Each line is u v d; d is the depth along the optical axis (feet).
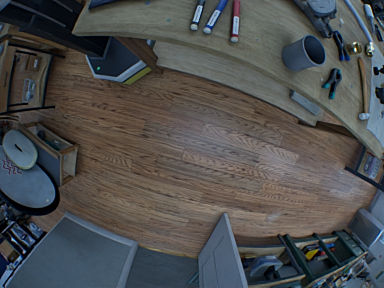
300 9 0.797
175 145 4.106
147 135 4.015
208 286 3.501
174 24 0.910
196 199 4.618
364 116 1.018
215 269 3.616
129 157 4.193
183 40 0.956
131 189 4.508
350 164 4.452
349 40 0.821
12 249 2.690
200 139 4.066
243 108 3.833
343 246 4.588
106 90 3.618
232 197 4.623
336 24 0.782
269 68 1.015
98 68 2.678
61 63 3.222
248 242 5.368
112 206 4.734
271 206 4.805
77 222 4.763
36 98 2.912
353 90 1.017
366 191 5.141
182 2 0.842
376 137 1.179
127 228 5.052
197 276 6.202
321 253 4.629
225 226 4.233
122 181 4.425
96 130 3.940
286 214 4.979
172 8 0.860
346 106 1.079
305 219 5.177
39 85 2.747
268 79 2.856
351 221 5.741
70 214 4.904
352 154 4.310
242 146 4.136
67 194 4.653
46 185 2.690
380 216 4.159
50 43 2.265
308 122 3.128
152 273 6.178
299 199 4.788
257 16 0.873
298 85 1.046
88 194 4.608
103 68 2.694
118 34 0.957
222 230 4.327
